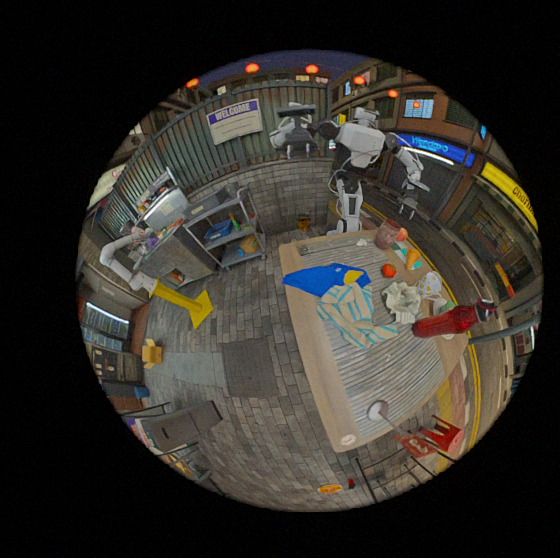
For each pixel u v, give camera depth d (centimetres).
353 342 24.2
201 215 60.7
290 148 18.7
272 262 138.6
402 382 17.2
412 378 17.0
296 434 41.1
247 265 137.9
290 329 95.3
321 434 40.8
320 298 32.2
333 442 10.0
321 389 19.4
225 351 81.5
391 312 28.0
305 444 34.0
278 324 97.9
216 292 117.0
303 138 17.4
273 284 121.1
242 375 70.8
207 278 130.2
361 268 37.5
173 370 54.3
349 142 29.0
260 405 56.4
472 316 7.4
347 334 25.4
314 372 21.9
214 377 64.7
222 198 70.4
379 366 21.0
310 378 21.1
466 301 86.1
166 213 58.1
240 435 32.3
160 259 60.8
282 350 85.4
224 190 71.6
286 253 42.6
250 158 70.6
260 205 121.1
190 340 81.6
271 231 163.9
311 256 41.1
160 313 94.4
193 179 58.2
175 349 70.8
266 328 95.8
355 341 24.2
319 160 86.8
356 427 12.2
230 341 87.4
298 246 44.3
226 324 96.2
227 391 59.4
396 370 19.5
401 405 13.2
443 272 121.7
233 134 37.9
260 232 158.1
